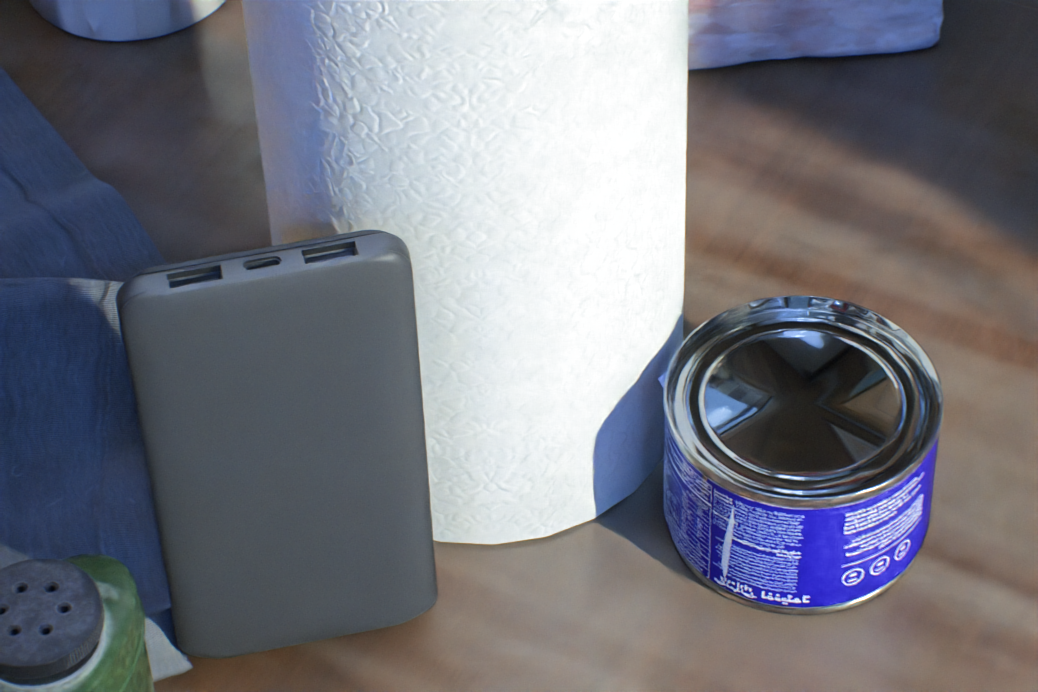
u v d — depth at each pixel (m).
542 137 0.715
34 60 0.973
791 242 0.903
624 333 0.782
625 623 0.800
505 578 0.812
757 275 0.893
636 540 0.821
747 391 0.794
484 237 0.734
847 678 0.785
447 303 0.752
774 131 0.938
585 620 0.801
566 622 0.801
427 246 0.738
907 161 0.927
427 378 0.773
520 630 0.799
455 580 0.812
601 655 0.793
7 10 0.992
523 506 0.810
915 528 0.795
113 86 0.963
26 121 0.943
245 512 0.749
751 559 0.785
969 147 0.931
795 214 0.911
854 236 0.904
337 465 0.744
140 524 0.812
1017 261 0.894
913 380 0.795
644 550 0.818
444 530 0.817
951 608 0.800
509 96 0.702
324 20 0.696
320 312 0.704
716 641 0.795
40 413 0.840
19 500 0.828
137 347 0.701
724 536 0.784
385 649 0.796
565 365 0.775
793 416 0.787
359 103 0.709
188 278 0.699
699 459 0.773
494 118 0.706
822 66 0.960
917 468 0.774
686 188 0.921
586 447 0.802
